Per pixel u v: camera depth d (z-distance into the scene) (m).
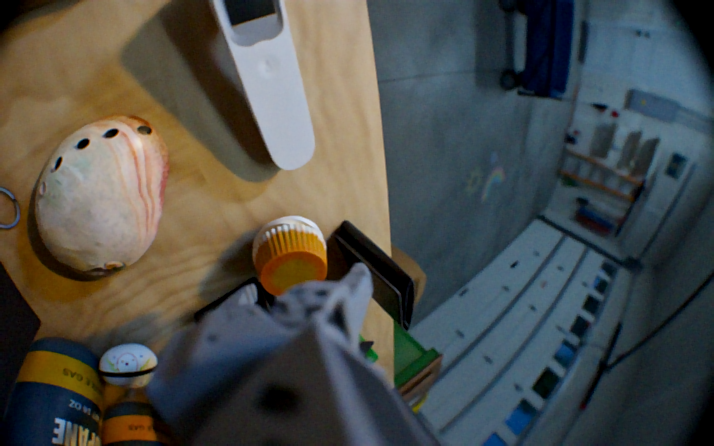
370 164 0.237
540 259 3.672
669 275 2.182
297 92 0.139
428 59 1.295
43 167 0.089
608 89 2.537
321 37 0.151
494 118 1.959
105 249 0.119
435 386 2.575
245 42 0.102
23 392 0.076
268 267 0.173
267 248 0.177
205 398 0.054
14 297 0.093
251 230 0.204
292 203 0.213
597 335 2.399
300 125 0.157
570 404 1.920
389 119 1.391
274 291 0.192
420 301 2.954
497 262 3.855
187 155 0.147
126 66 0.097
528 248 3.933
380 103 1.302
